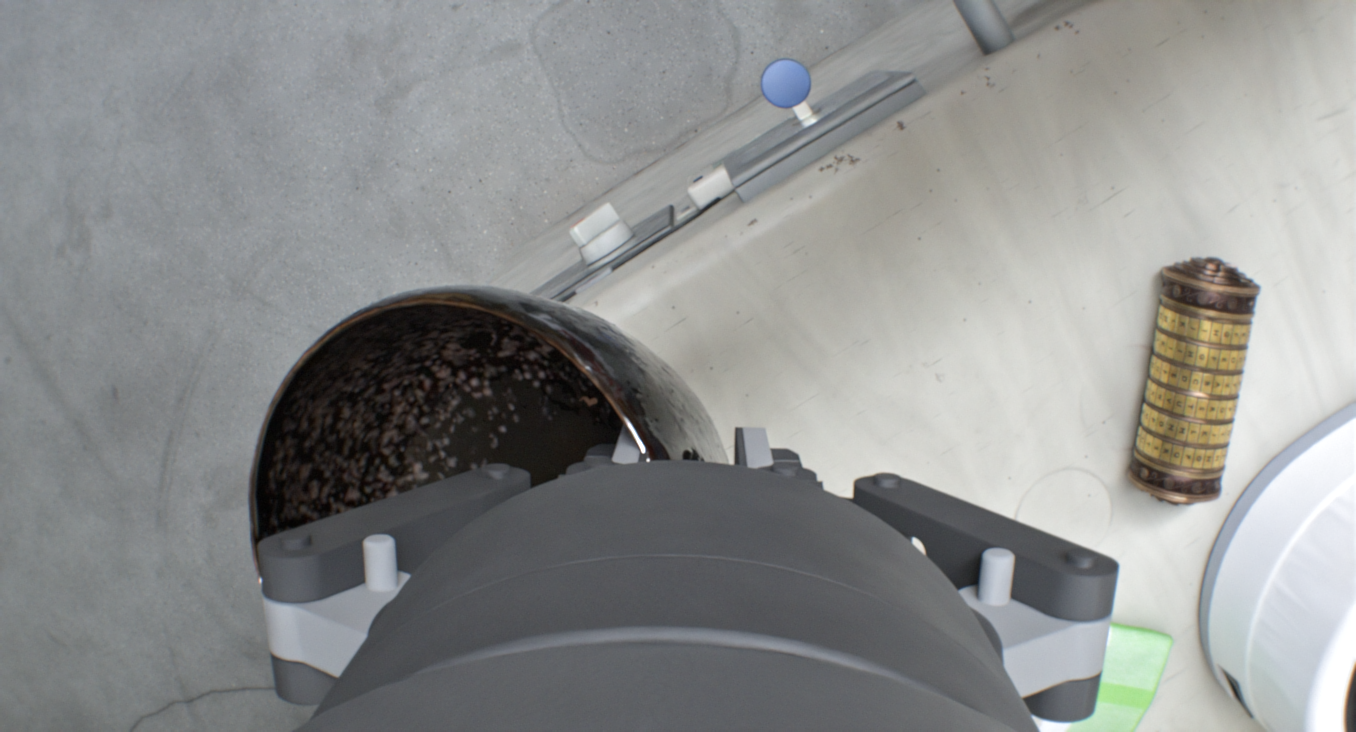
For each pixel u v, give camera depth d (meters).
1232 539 0.534
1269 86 0.479
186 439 1.448
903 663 0.070
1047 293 0.512
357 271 1.380
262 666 1.558
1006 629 0.147
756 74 1.312
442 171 1.344
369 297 1.391
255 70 1.299
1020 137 0.490
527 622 0.071
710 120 1.328
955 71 0.513
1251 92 0.481
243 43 1.287
